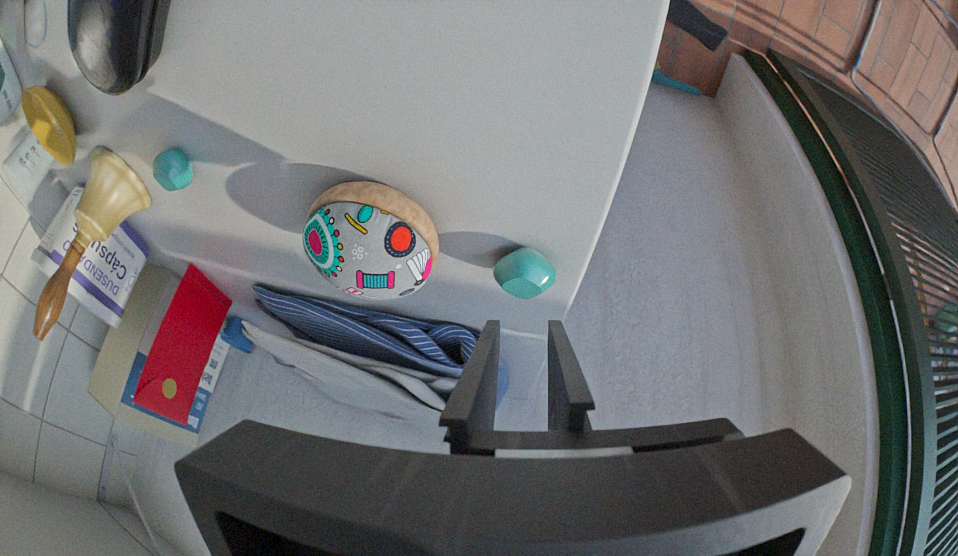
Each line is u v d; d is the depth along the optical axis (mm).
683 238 627
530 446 59
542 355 332
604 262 607
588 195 161
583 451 56
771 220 612
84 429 316
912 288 279
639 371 506
